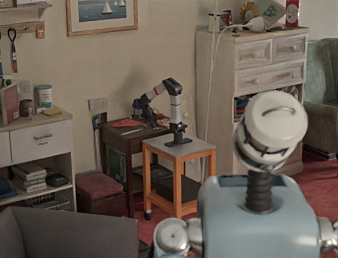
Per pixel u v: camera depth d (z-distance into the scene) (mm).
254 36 4832
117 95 4895
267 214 1562
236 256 1545
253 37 4828
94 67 4728
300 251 1540
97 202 4435
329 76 5797
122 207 4563
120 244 3031
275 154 1468
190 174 5275
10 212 3170
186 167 5258
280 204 1608
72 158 4386
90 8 4588
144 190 4588
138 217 4712
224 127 5045
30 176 4291
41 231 3070
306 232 1541
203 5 5136
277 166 1537
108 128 4702
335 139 5256
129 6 4759
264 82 5016
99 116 4853
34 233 3076
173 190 4269
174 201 4284
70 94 4673
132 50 4873
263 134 1387
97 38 4685
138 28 4855
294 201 1615
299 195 1666
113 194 4505
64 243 3030
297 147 5408
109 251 3028
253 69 4919
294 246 1537
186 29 5101
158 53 5009
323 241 1565
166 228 1586
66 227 3059
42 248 3051
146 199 4588
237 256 1545
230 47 4805
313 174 5428
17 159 4147
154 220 4659
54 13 4454
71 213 3118
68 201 4562
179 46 5103
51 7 4432
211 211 1593
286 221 1547
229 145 5032
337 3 5972
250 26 4906
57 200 4738
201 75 5179
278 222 1546
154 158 5148
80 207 4574
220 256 1550
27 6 4165
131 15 4786
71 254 3025
